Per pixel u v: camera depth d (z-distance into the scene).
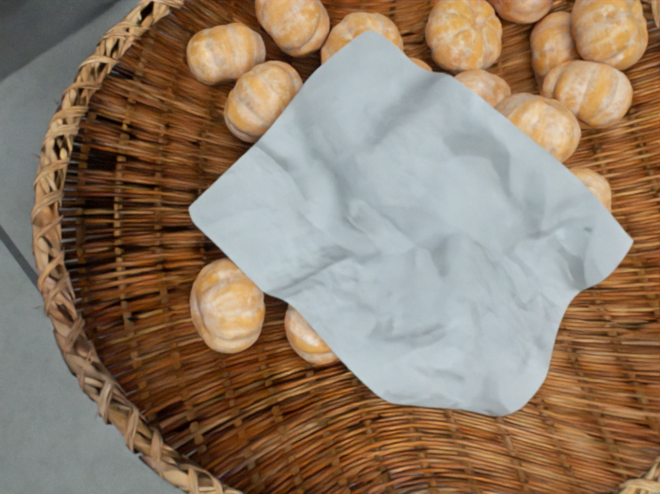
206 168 0.497
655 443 0.404
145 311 0.439
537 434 0.427
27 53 0.564
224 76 0.499
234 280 0.425
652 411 0.416
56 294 0.407
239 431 0.417
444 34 0.491
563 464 0.411
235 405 0.427
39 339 0.495
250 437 0.417
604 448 0.412
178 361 0.431
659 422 0.411
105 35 0.476
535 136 0.434
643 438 0.408
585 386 0.438
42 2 0.579
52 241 0.420
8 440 0.475
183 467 0.383
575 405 0.433
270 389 0.440
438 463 0.421
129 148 0.475
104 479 0.467
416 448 0.428
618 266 0.472
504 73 0.533
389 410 0.444
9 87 0.555
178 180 0.486
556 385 0.444
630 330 0.450
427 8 0.542
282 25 0.477
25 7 0.577
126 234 0.456
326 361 0.436
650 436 0.408
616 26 0.456
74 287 0.423
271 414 0.431
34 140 0.541
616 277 0.469
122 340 0.422
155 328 0.436
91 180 0.455
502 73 0.533
